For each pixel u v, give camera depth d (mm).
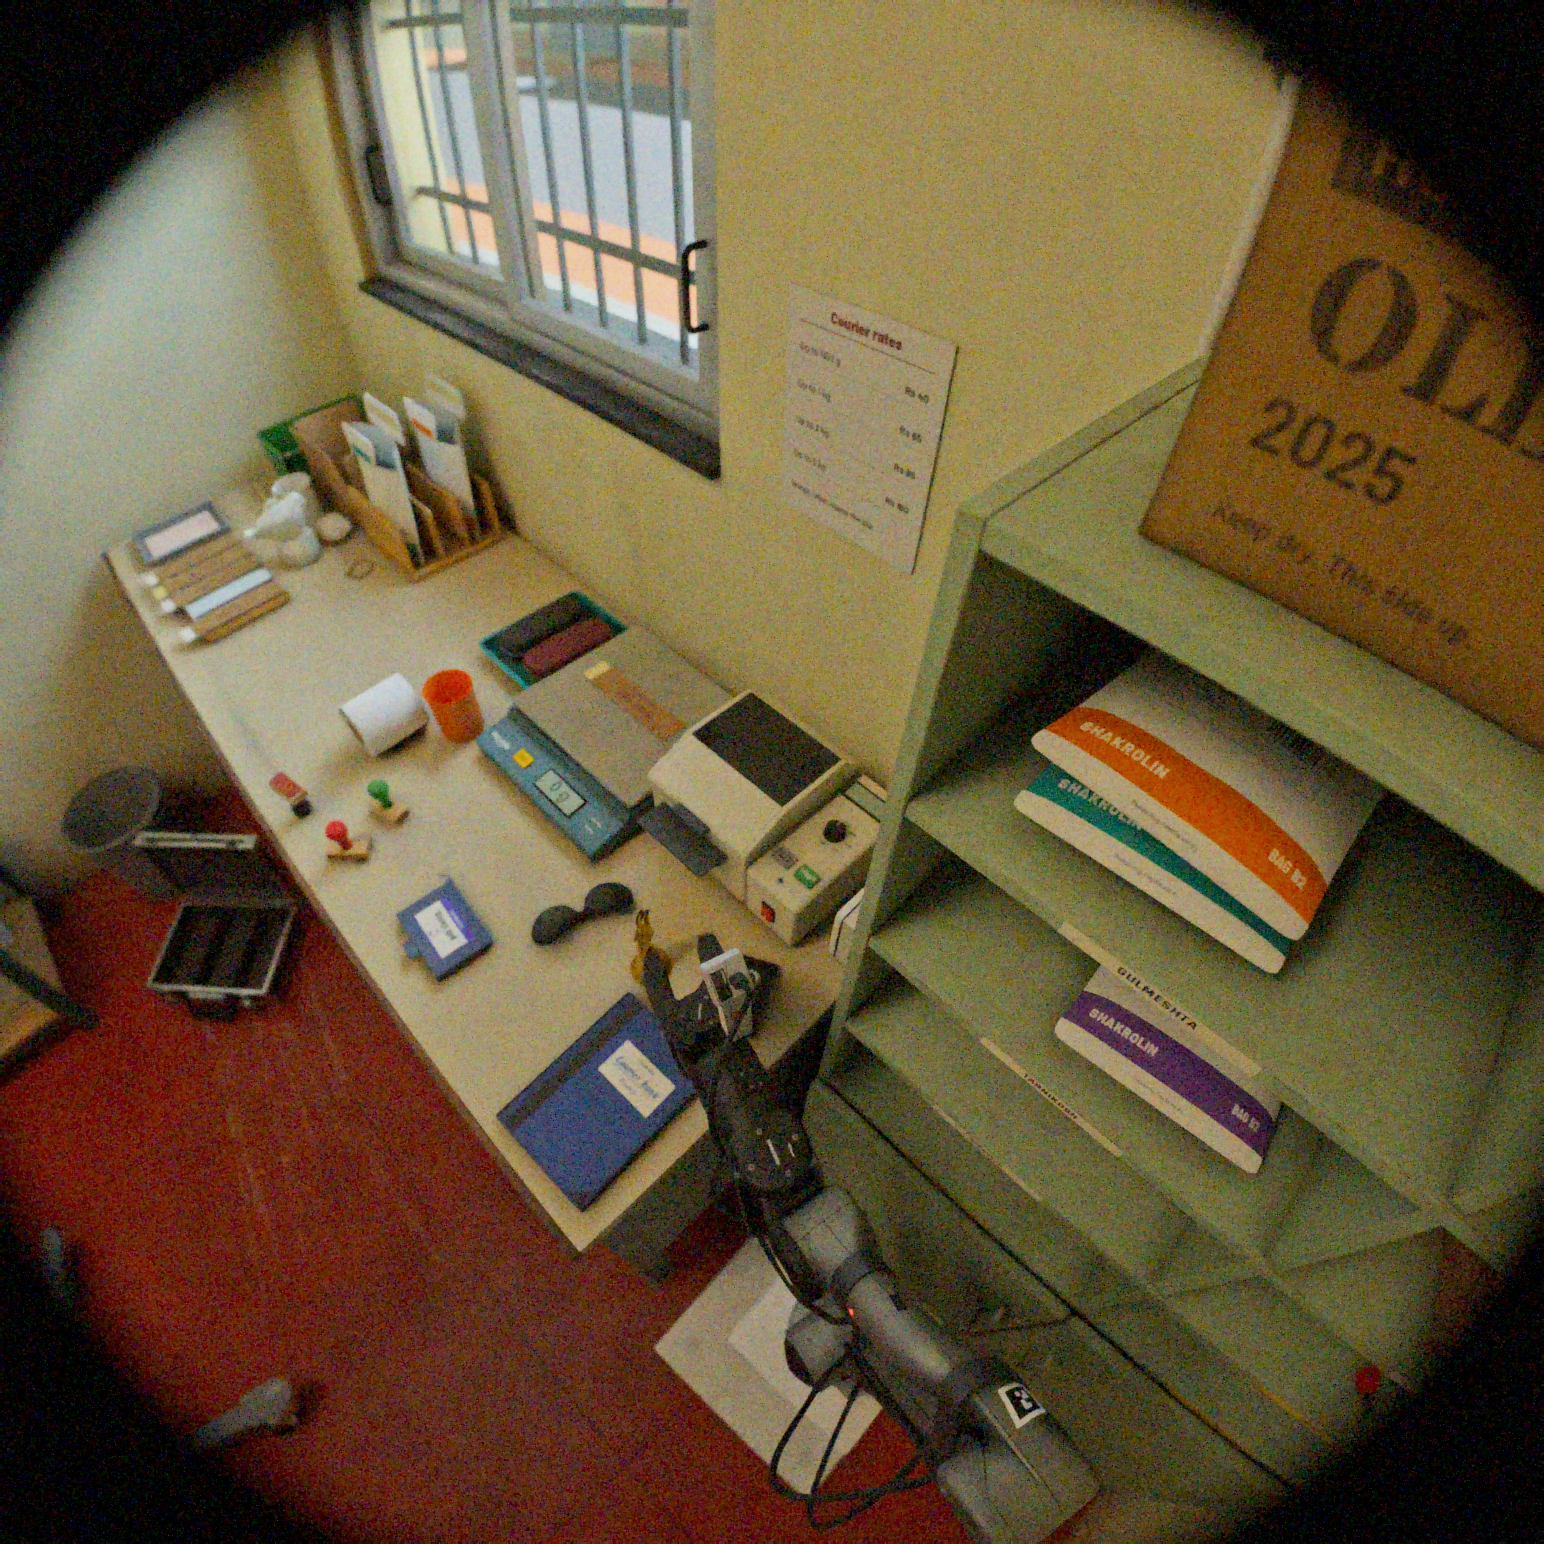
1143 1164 533
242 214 1387
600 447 1206
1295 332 241
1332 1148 515
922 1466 1265
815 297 755
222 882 1826
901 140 601
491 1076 906
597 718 1174
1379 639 280
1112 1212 680
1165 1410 734
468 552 1522
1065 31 464
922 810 489
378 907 1040
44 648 1574
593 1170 831
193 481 1639
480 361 1324
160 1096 1609
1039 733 446
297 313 1596
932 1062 766
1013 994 614
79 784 1806
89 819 1798
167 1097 1610
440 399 1416
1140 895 454
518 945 1013
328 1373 1307
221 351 1525
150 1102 1598
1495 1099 361
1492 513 228
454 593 1457
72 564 1530
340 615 1412
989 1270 871
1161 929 440
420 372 1528
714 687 1223
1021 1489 371
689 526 1153
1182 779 413
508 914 1041
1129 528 332
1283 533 284
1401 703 270
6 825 1698
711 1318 1407
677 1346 1375
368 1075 1678
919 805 491
